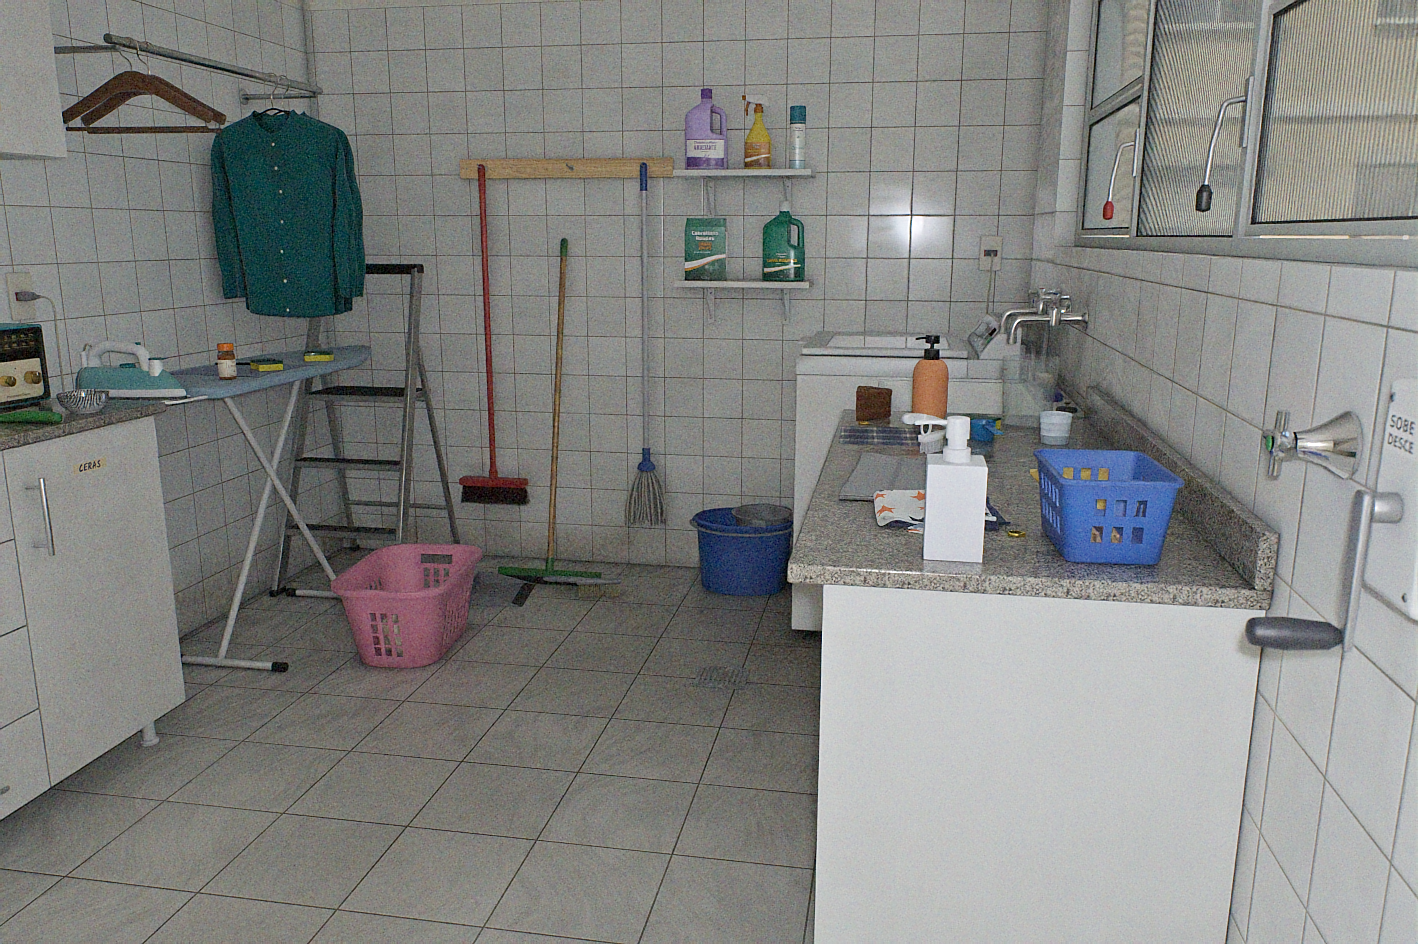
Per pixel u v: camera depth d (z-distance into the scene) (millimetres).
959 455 1318
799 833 2315
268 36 3765
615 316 4010
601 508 4185
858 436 2146
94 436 2385
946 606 1307
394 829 2327
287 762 2621
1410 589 773
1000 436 2157
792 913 2042
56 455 2279
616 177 3882
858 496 1637
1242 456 1353
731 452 4043
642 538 4181
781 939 1967
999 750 1335
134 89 2742
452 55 3910
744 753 2672
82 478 2355
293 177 3373
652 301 3973
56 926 1998
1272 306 1266
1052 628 1290
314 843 2273
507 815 2384
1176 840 1319
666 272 3940
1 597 2153
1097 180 3104
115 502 2457
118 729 2497
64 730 2333
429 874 2164
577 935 1976
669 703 2956
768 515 3968
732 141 3798
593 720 2851
